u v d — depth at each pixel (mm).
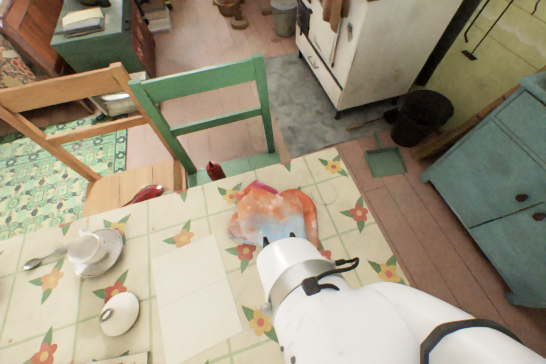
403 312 151
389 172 1434
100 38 1397
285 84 1865
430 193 1359
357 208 535
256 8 2494
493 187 984
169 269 476
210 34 2261
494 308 1064
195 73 634
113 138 1620
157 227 523
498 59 1122
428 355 129
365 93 1476
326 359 129
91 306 447
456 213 1211
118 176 944
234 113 787
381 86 1466
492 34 1117
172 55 2102
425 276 1138
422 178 1385
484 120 942
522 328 1023
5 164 1530
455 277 1132
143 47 1781
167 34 2279
